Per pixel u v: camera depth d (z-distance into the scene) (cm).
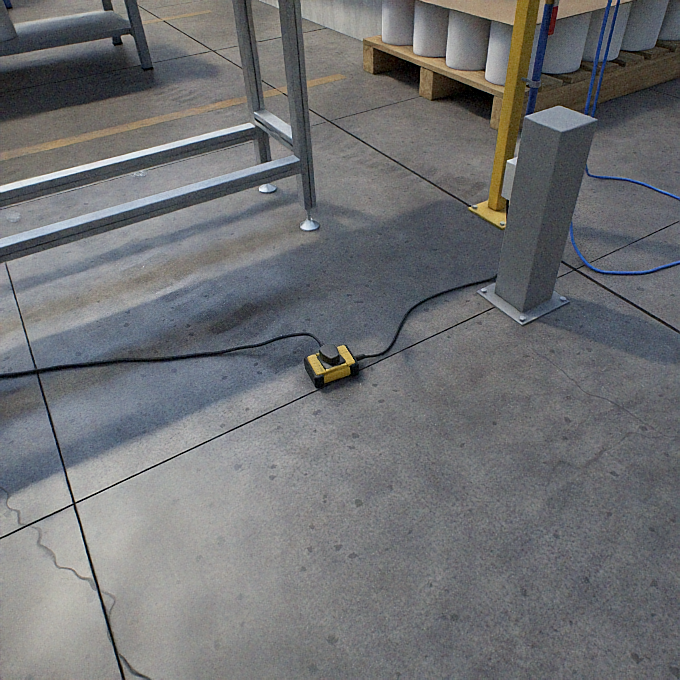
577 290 143.5
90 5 420.3
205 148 170.1
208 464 108.3
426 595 88.1
